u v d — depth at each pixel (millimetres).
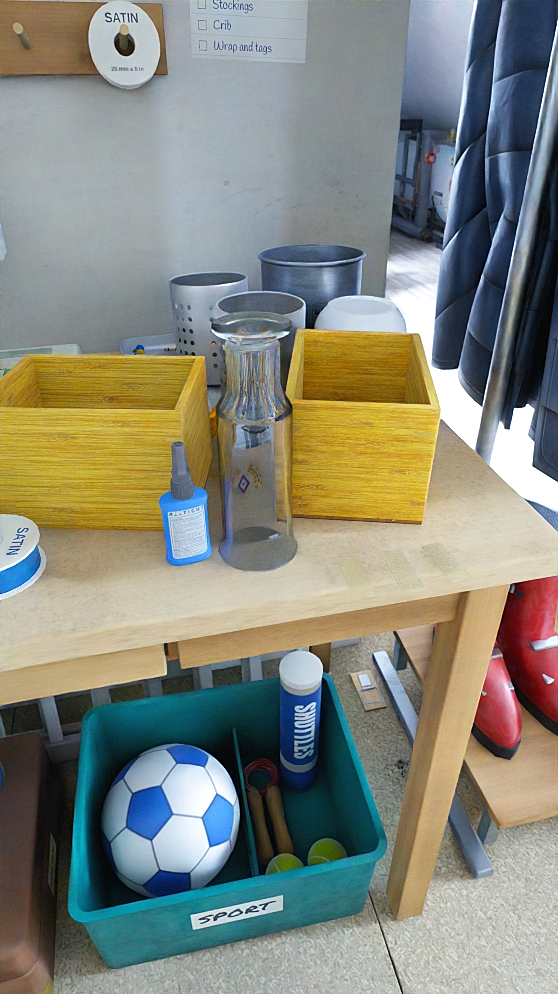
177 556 515
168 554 517
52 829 1023
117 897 988
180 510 491
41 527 564
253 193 878
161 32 743
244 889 820
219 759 1178
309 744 1062
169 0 743
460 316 907
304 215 910
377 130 871
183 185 853
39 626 463
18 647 451
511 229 748
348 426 516
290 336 673
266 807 1111
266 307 742
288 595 490
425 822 810
